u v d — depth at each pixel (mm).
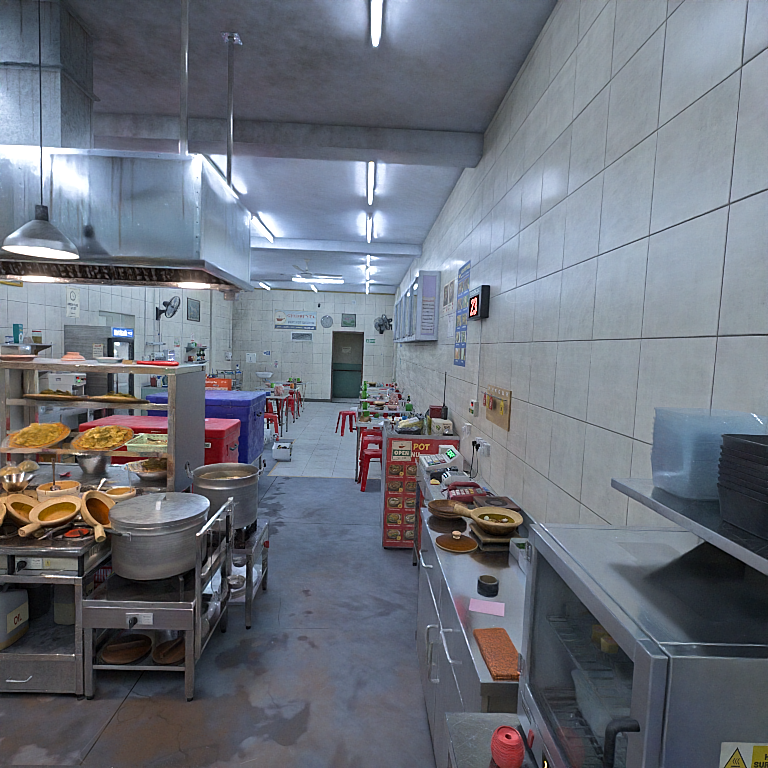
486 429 3111
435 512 2284
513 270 2661
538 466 2176
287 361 14036
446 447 3555
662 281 1312
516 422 2512
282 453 6818
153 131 3419
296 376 14076
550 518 2017
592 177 1753
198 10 2308
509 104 2864
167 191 1858
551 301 2097
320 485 5738
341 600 3162
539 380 2204
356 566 3660
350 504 5091
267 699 2257
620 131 1564
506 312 2765
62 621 2403
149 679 2358
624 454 1469
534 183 2371
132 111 3365
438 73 2754
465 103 3076
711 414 1108
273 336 13970
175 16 2358
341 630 2828
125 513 2287
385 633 2816
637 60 1478
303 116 3338
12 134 2299
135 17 2377
